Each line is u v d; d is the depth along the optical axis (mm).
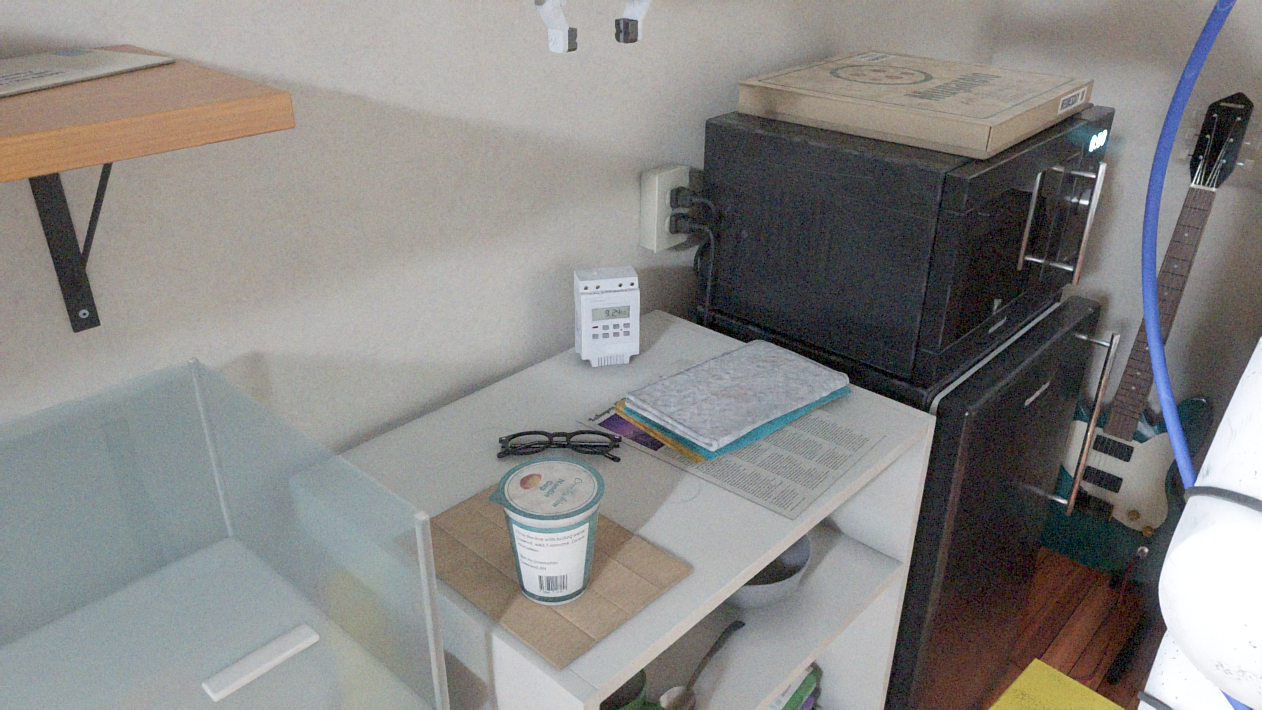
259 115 625
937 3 1818
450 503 973
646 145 1319
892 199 1145
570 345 1333
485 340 1207
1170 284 1811
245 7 853
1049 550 2244
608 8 1183
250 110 620
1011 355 1316
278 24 880
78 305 823
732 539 927
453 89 1048
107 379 866
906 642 1379
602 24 1184
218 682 570
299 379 1019
